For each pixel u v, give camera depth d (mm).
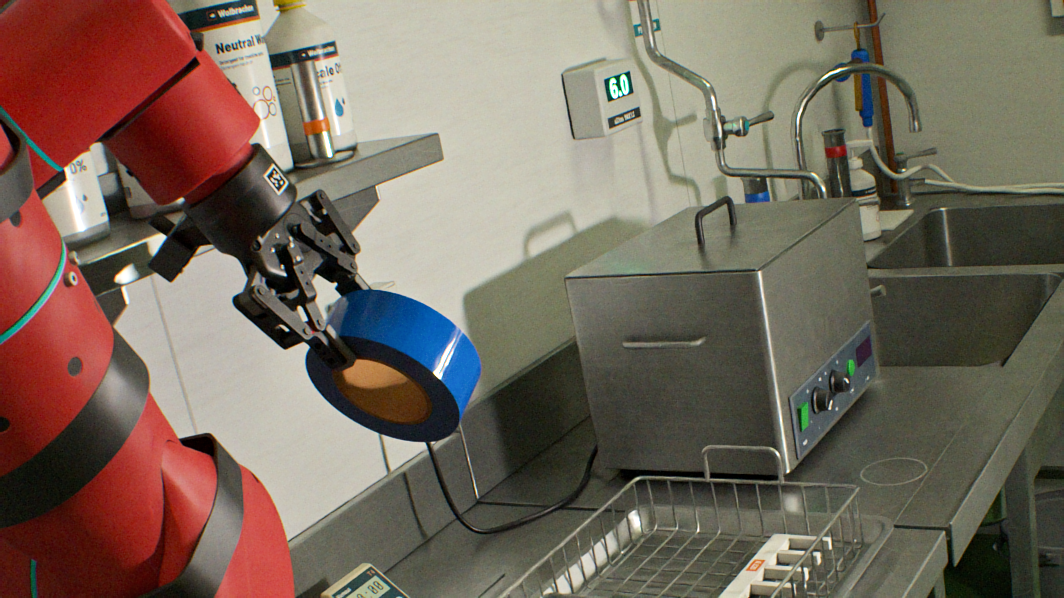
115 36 750
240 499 650
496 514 1688
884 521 1426
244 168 914
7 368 505
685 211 1905
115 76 762
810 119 2750
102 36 746
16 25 739
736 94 2436
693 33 2280
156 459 593
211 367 1351
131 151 877
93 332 546
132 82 774
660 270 1592
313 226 986
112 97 771
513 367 1834
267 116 1217
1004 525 2852
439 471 1583
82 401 541
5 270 489
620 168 2074
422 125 1644
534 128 1862
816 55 2775
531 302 1869
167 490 599
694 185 2296
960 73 2972
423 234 1653
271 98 1222
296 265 961
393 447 1614
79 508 560
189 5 1159
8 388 509
